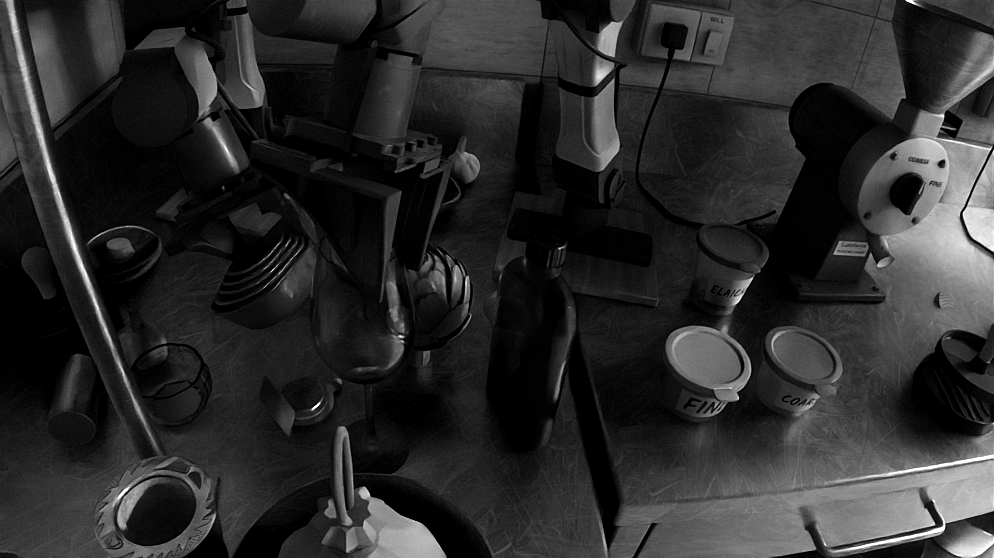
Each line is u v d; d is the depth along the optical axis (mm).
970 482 667
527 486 534
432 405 599
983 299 891
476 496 520
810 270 843
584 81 623
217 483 482
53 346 513
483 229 866
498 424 589
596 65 603
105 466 477
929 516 708
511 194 956
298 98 927
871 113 742
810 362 620
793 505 576
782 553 687
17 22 230
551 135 1019
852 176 707
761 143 1067
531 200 921
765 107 1028
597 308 753
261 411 561
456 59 951
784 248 902
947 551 1085
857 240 800
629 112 1007
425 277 557
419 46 369
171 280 694
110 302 617
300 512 430
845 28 970
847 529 678
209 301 674
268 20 299
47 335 505
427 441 562
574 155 717
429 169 406
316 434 550
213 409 552
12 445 469
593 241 815
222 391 572
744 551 664
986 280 945
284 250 526
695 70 1001
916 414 655
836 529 672
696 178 1092
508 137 1013
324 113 382
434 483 525
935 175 690
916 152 666
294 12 288
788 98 1047
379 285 386
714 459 580
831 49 993
